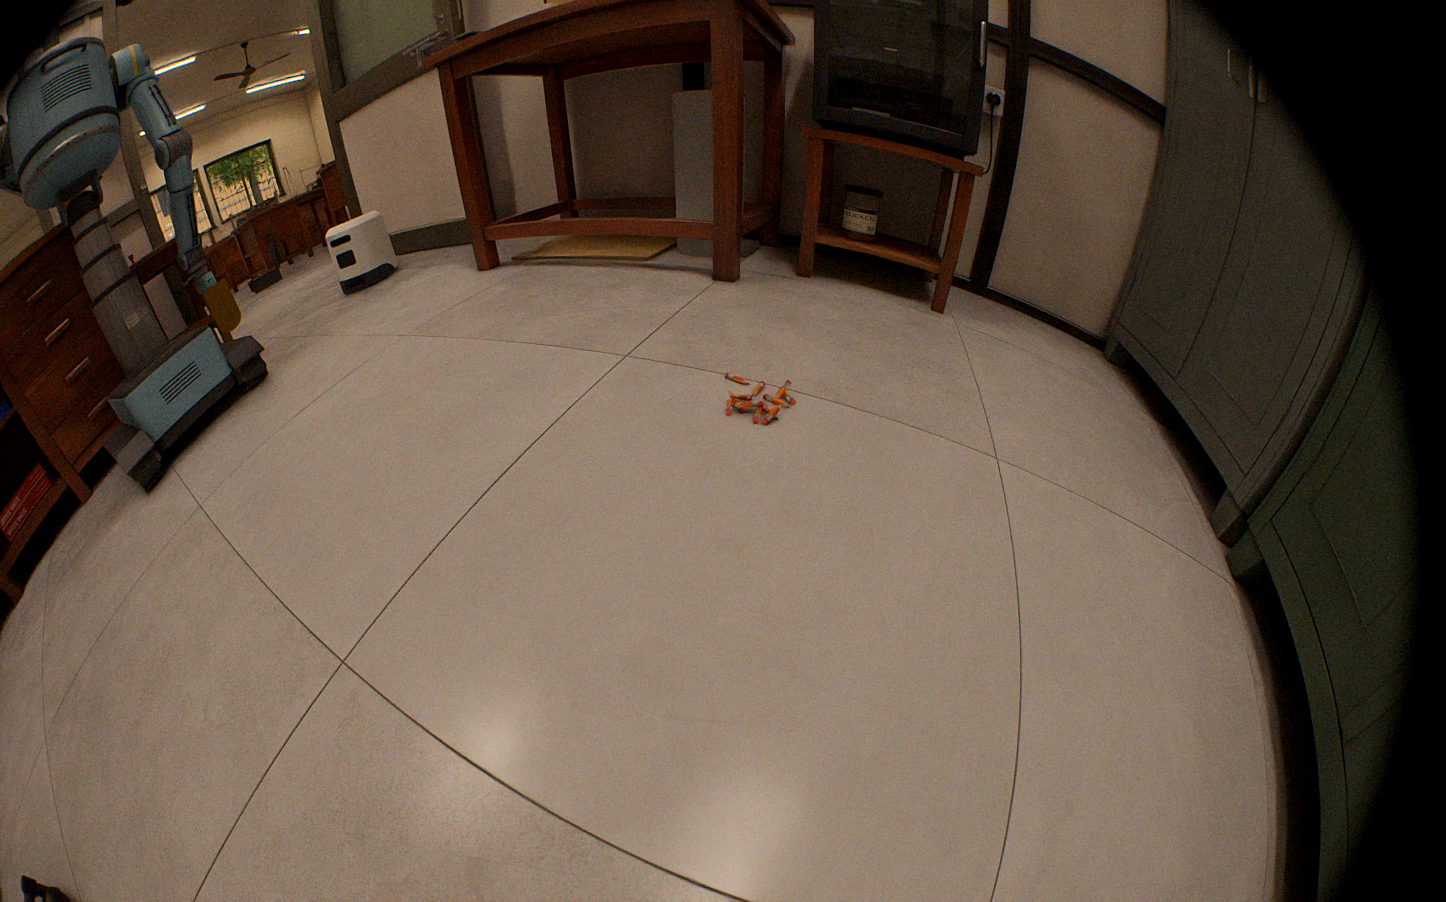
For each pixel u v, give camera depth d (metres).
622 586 0.398
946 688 0.308
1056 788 0.229
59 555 0.536
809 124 0.895
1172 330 0.459
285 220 2.932
